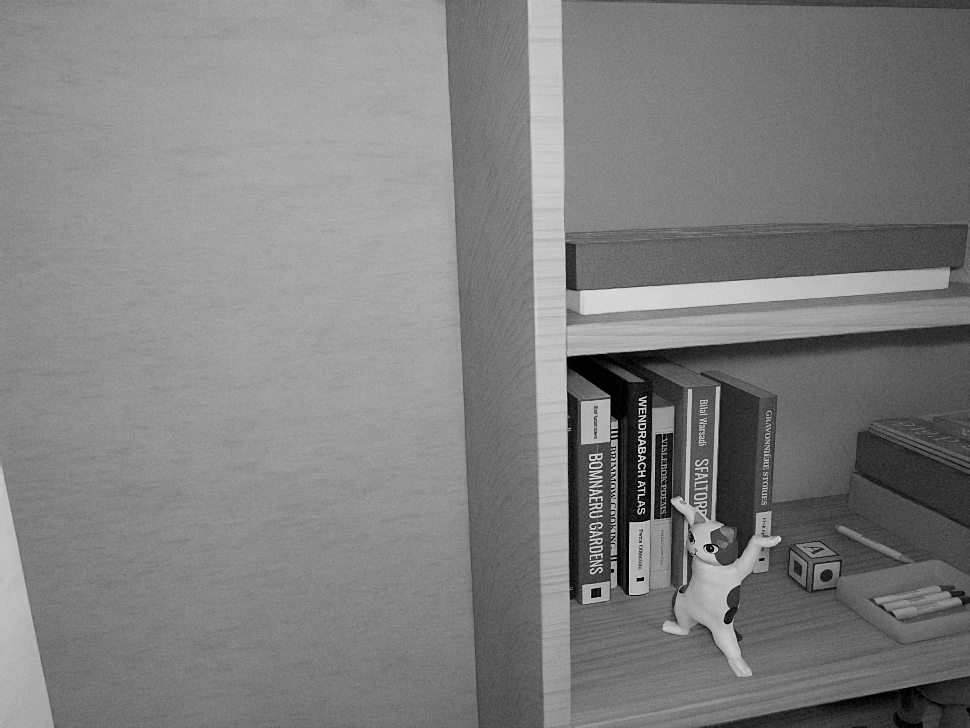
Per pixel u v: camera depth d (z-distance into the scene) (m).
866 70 0.718
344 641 0.759
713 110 0.694
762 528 0.642
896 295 0.476
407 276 0.690
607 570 0.609
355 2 0.630
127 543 0.690
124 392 0.660
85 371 0.650
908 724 0.826
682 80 0.682
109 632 0.705
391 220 0.676
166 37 0.606
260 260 0.660
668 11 0.665
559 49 0.369
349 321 0.688
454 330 0.711
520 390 0.449
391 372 0.707
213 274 0.654
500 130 0.447
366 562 0.745
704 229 0.591
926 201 0.763
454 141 0.638
